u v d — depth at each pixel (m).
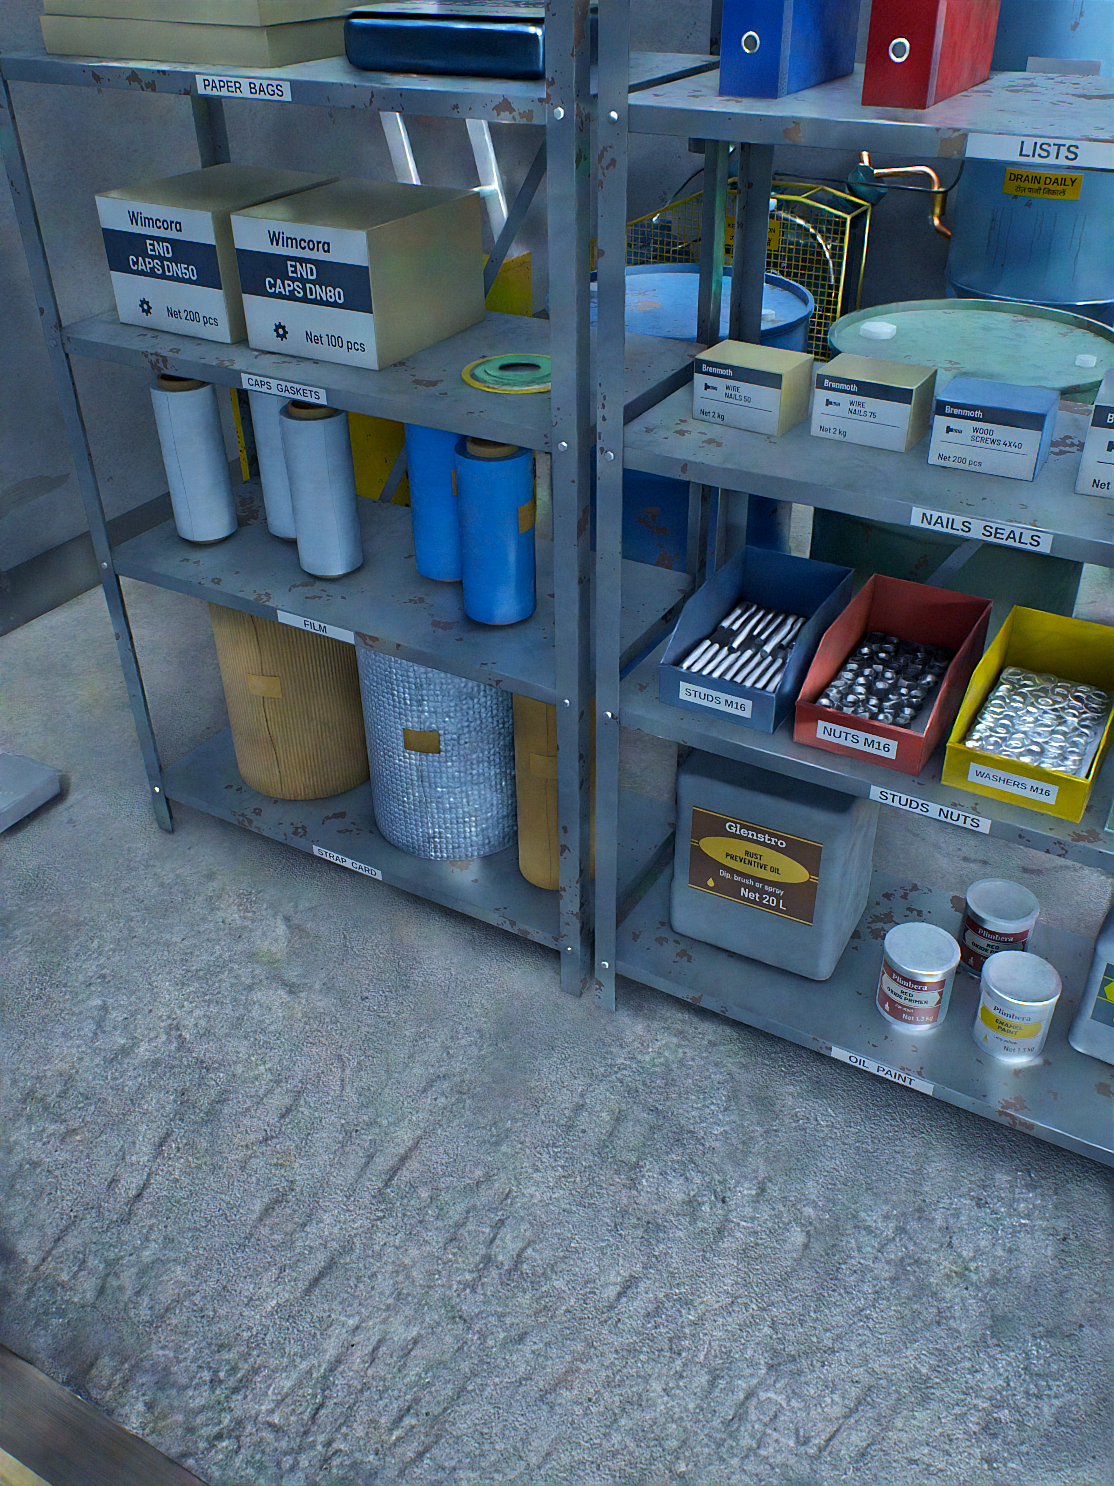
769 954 2.144
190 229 1.979
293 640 2.362
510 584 2.052
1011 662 1.921
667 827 2.479
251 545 2.372
